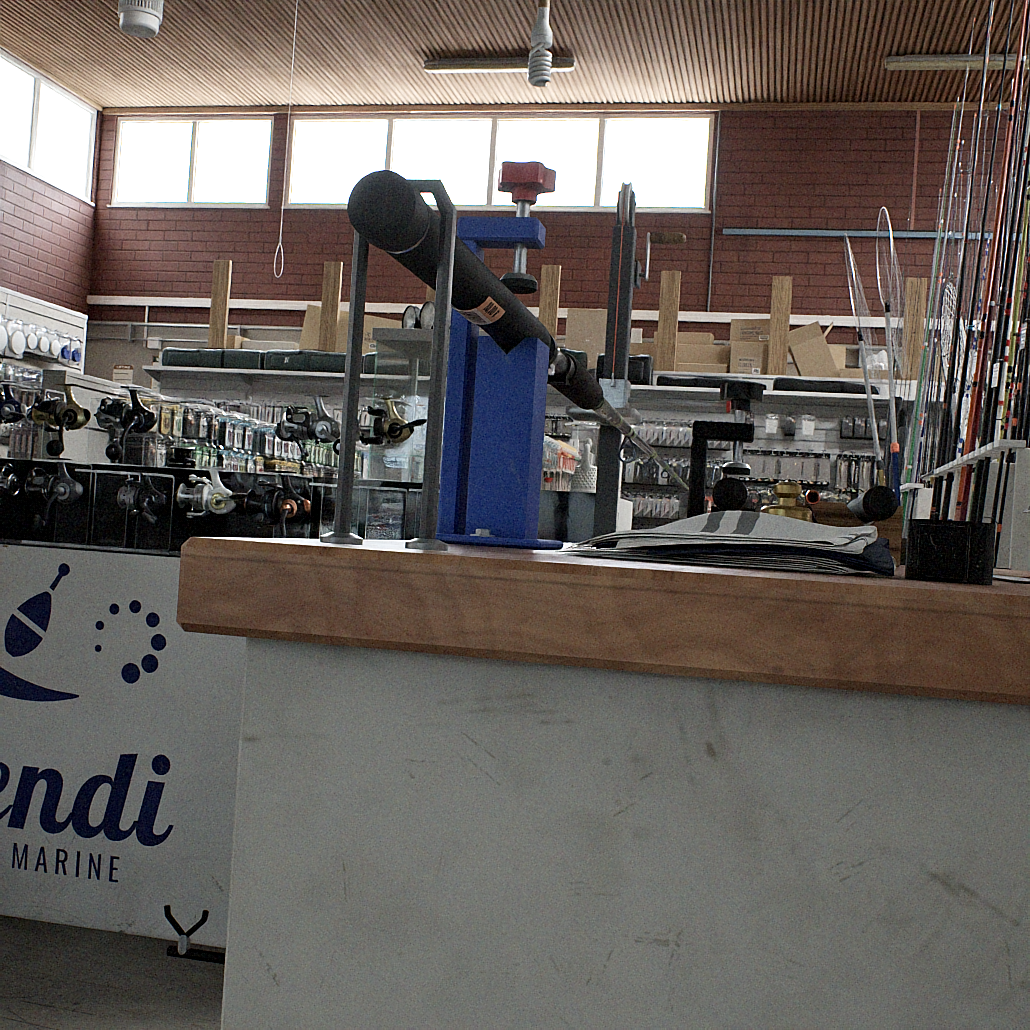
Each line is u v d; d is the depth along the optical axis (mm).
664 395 9476
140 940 2634
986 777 488
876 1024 494
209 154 12331
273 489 2751
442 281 586
